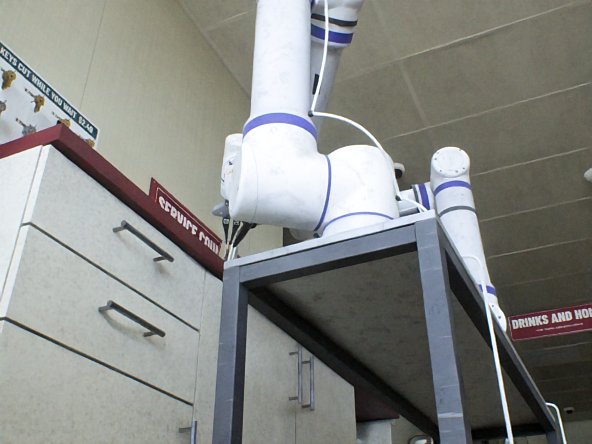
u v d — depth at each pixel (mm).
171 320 1267
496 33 3171
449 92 3533
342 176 1220
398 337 1397
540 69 3383
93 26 2314
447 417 816
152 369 1175
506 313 6181
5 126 1505
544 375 7841
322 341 1361
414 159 4060
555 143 3923
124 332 1123
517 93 3541
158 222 1276
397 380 1661
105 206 1153
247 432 1450
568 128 3800
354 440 2099
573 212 4608
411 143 3920
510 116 3706
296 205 1200
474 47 3249
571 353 7118
